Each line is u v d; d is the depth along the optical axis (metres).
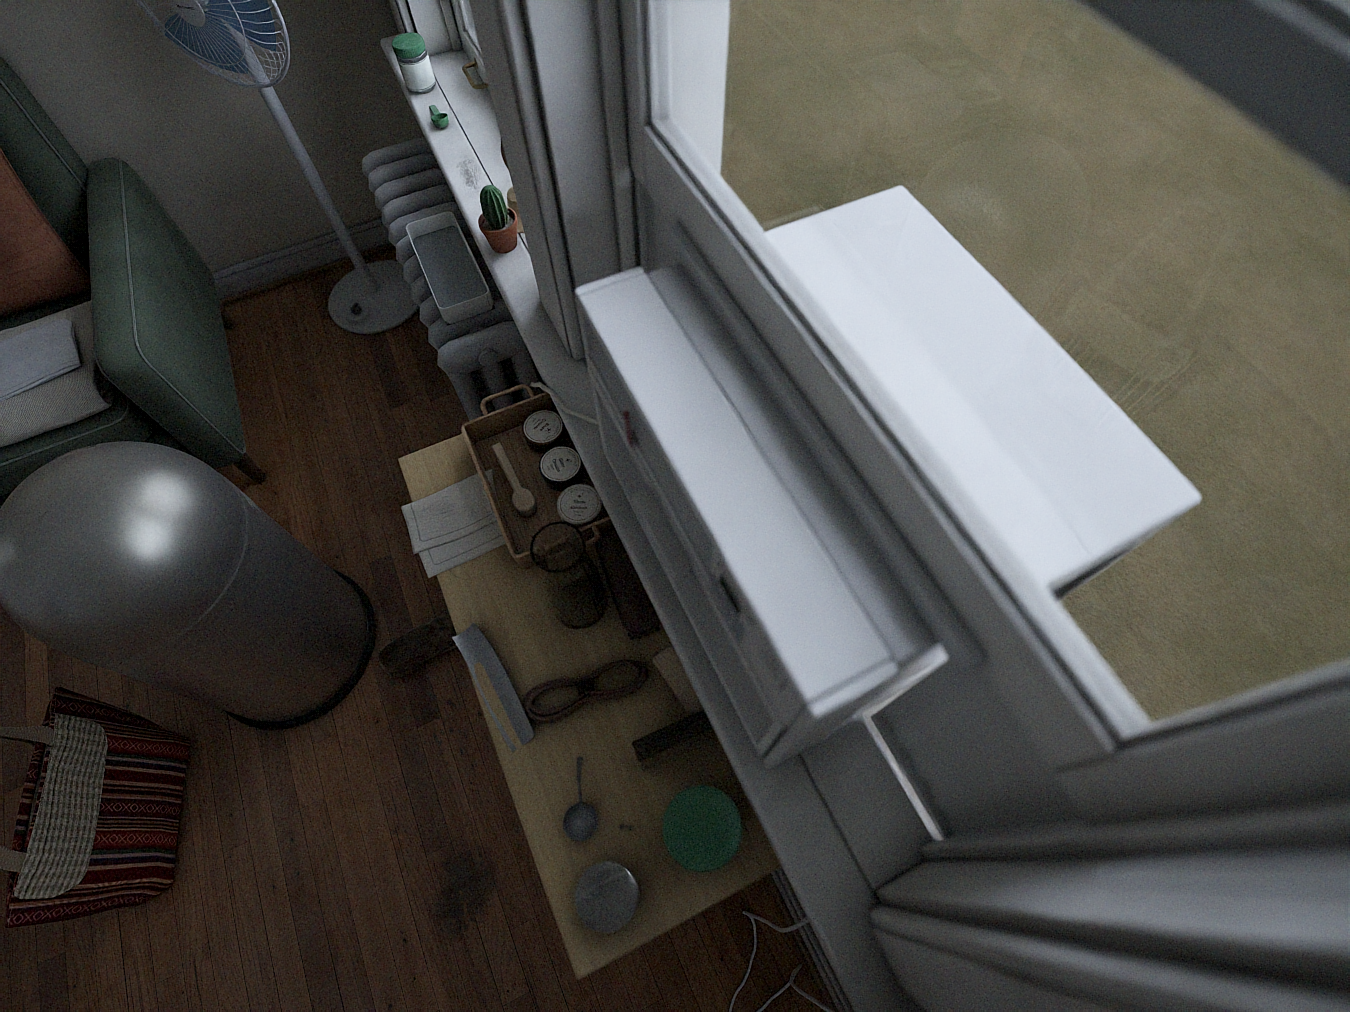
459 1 1.364
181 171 1.836
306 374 2.039
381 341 2.098
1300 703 0.279
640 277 0.702
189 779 1.489
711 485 0.583
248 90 1.756
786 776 0.763
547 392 1.019
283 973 1.313
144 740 1.400
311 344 2.096
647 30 0.616
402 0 1.375
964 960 0.459
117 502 1.001
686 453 0.599
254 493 1.842
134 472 1.040
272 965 1.320
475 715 1.556
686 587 0.764
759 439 0.612
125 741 1.357
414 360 2.060
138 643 1.050
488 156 1.297
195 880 1.392
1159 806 0.379
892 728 0.771
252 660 1.265
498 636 0.977
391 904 1.373
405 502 1.825
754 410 0.627
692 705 0.898
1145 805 0.390
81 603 0.975
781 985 1.303
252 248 2.102
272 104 1.597
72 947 1.330
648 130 0.695
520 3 0.613
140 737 1.394
